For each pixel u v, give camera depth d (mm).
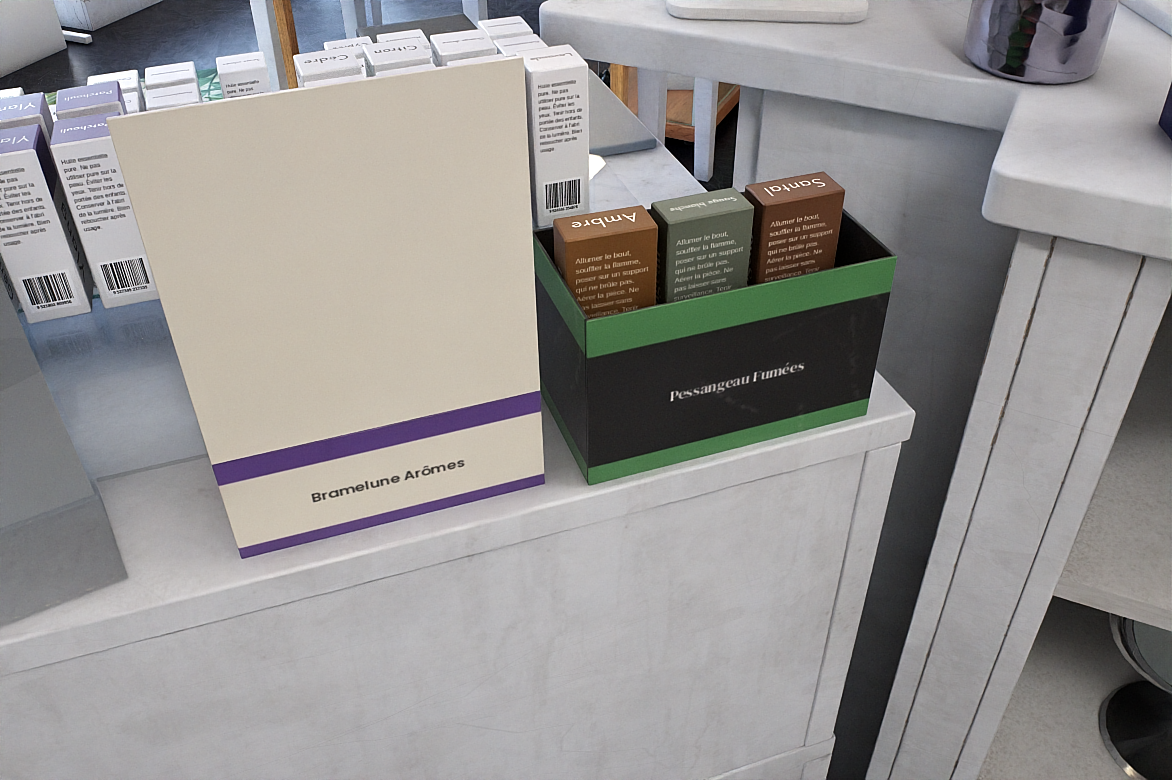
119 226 492
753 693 692
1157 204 488
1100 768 838
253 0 2286
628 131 835
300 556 493
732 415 533
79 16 3299
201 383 429
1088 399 574
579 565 556
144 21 3372
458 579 531
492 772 644
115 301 514
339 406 459
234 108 368
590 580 566
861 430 566
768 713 714
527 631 574
